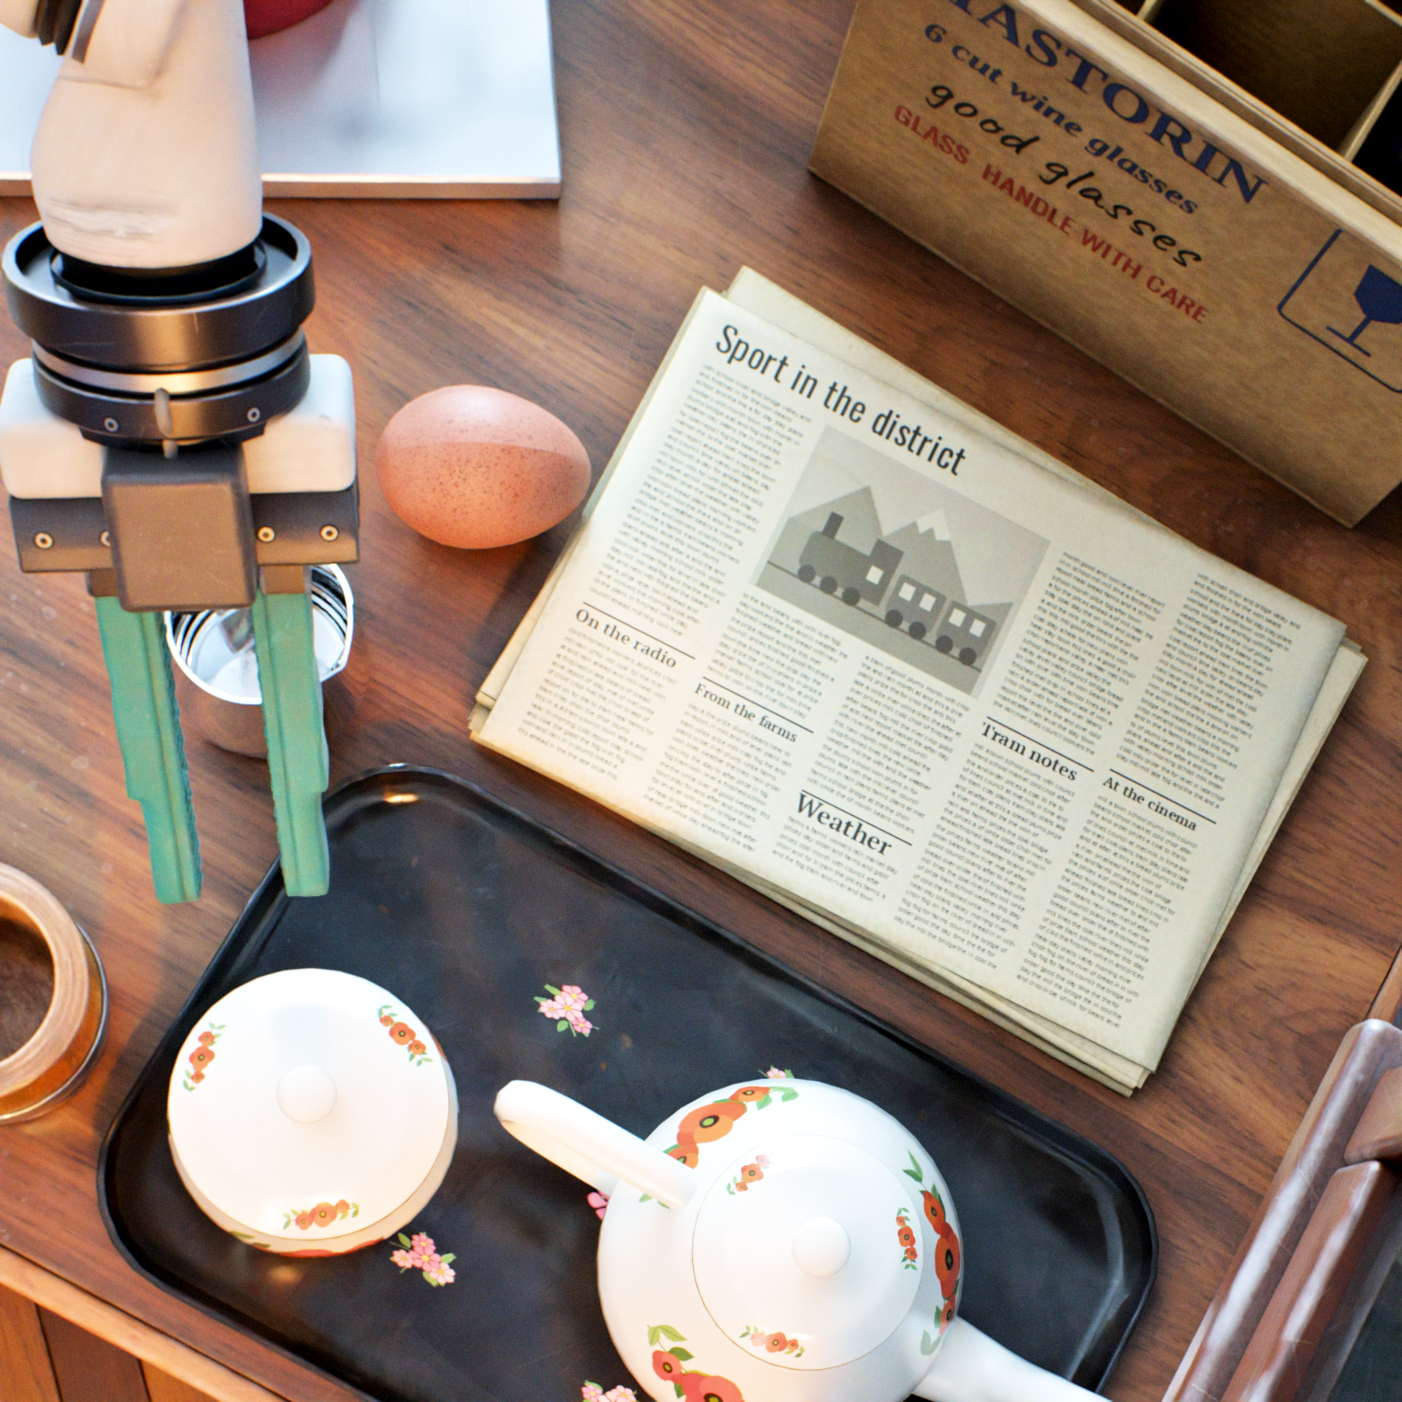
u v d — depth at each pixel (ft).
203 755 3.042
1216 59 3.140
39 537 1.978
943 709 3.173
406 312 3.171
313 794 2.210
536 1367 3.013
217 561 1.943
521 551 3.159
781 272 3.283
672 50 3.295
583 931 3.098
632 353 3.226
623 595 3.108
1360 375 3.051
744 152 3.296
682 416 3.156
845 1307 2.681
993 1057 3.194
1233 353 3.158
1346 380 3.077
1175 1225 3.213
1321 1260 1.794
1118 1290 3.167
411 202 3.193
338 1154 2.720
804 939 3.165
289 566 2.060
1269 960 3.290
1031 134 2.965
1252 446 3.337
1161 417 3.367
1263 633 3.278
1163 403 3.360
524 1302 3.021
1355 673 3.299
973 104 2.973
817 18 3.344
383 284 3.170
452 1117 2.864
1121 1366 3.172
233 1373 2.953
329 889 3.041
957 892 3.143
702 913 3.142
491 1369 3.002
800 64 3.330
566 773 3.062
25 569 1.993
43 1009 2.916
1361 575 3.395
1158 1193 3.214
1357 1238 1.796
